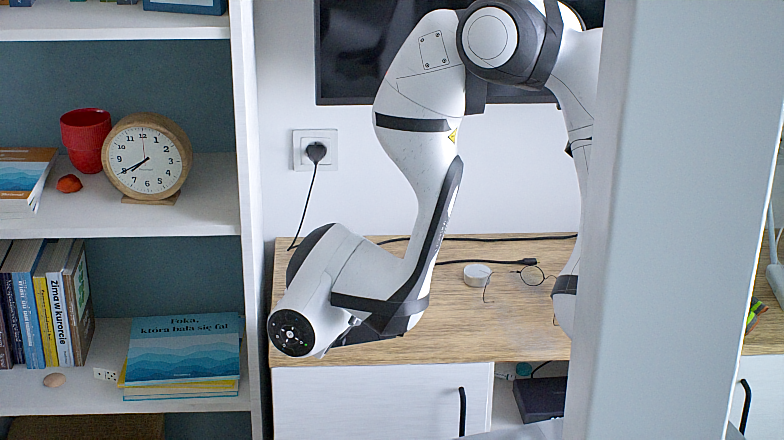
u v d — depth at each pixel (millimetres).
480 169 2151
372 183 2151
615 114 623
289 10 1986
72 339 2069
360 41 1898
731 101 607
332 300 1502
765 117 612
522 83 1304
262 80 2043
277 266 2090
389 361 1854
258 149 2065
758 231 645
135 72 2014
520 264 2108
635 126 612
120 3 1781
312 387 1871
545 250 2156
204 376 2024
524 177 2164
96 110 2011
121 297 2224
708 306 667
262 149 2105
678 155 621
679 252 649
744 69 599
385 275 1484
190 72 2020
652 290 661
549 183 2173
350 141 2108
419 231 1458
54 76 2008
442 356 1856
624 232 642
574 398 743
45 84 2014
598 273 668
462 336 1896
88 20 1714
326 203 2165
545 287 2037
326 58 1908
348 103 1948
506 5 1273
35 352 2071
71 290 2021
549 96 1964
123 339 2178
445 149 1427
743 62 597
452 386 1887
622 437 710
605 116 648
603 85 653
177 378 2017
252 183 1875
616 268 653
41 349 2068
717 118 611
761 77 601
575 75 1295
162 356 2076
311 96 2063
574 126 1307
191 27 1690
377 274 1484
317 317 1489
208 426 2381
